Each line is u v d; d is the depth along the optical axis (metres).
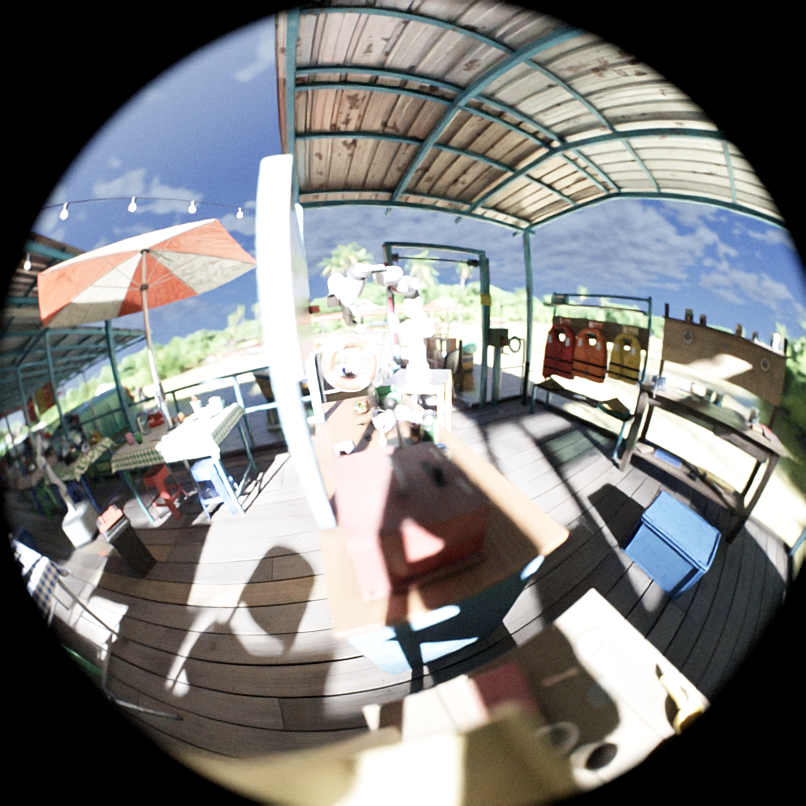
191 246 0.987
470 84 0.458
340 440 0.915
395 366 2.655
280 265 0.286
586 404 2.150
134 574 0.661
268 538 1.345
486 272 2.617
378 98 0.616
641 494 1.324
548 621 0.739
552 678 0.166
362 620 0.298
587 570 0.937
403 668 0.571
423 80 0.443
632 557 0.870
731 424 0.585
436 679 0.576
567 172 1.240
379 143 1.127
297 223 0.428
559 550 1.128
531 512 0.502
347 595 0.344
